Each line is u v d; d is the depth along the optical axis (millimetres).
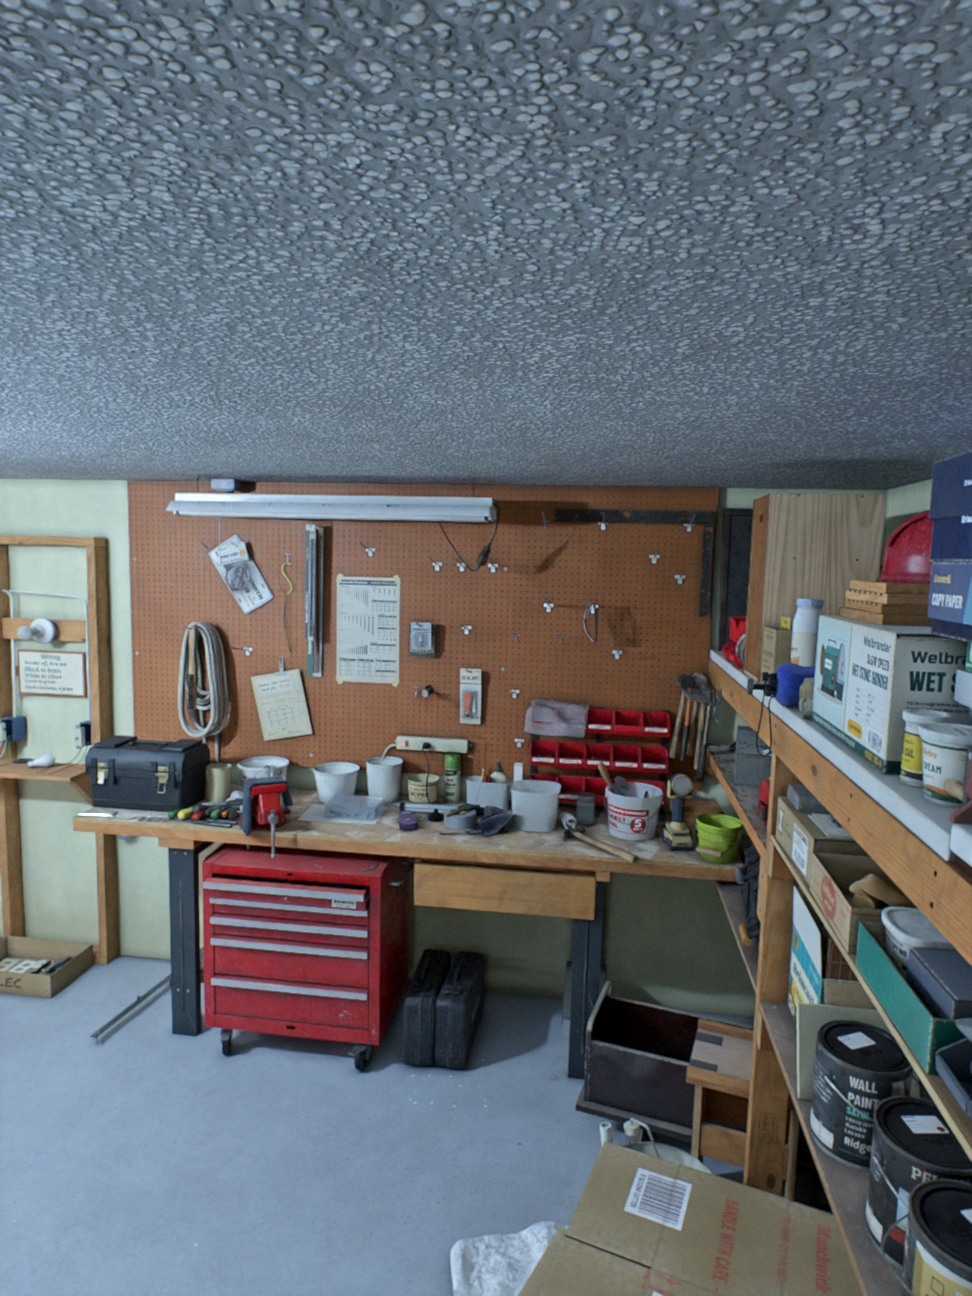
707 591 3066
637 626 3137
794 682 1829
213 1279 2027
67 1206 2241
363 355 1180
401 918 3117
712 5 423
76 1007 3215
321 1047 2994
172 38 462
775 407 1487
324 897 2711
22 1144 2469
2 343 1163
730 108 518
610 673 3172
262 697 3363
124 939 3629
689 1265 1311
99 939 3539
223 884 2757
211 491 3314
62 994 3306
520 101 516
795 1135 2093
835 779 1446
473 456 2309
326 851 2976
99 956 3549
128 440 2157
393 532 3229
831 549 2169
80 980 3417
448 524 3195
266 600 3321
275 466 2705
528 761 3257
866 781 1295
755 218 681
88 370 1325
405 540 3226
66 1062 2869
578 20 438
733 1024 2645
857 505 2147
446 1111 2665
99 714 3420
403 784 3367
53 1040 2995
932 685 1252
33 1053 2915
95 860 3605
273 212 694
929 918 1029
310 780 3422
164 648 3420
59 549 3463
